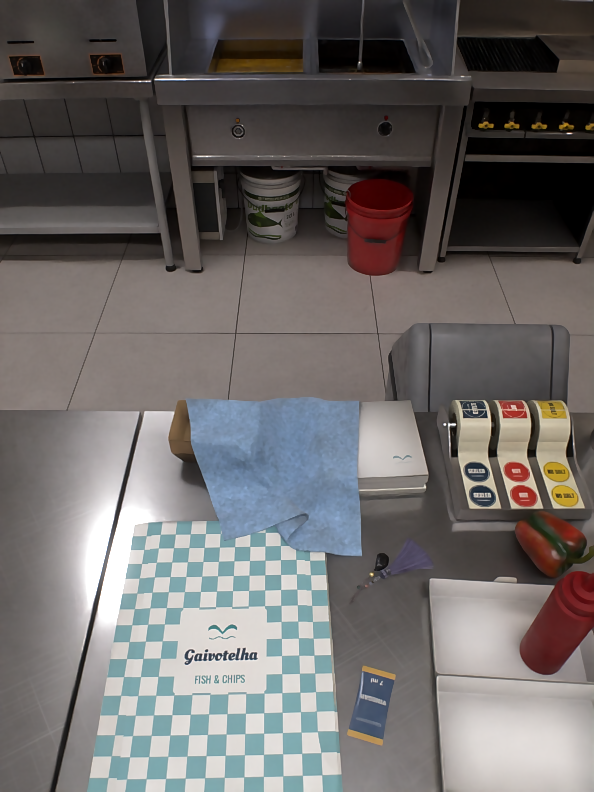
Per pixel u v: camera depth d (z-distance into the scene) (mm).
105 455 1014
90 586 851
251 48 2756
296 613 809
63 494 959
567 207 3078
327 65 2805
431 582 822
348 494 921
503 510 906
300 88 2322
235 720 716
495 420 986
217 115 2483
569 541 816
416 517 929
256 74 2403
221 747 696
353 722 725
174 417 981
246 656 769
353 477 918
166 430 1052
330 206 3071
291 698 734
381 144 2564
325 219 3180
